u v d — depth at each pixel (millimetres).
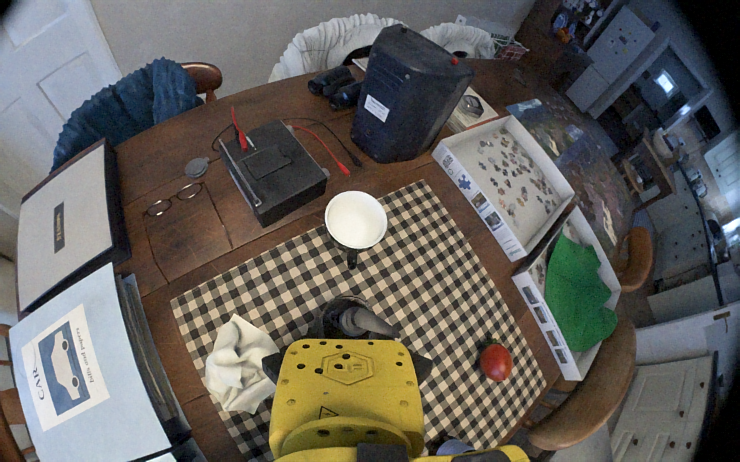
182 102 493
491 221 494
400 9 1022
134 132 510
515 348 421
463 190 525
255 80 1064
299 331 378
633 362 328
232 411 317
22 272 249
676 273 1441
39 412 172
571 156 724
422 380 191
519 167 610
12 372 604
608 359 393
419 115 402
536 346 430
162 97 461
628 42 1456
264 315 378
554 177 602
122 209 389
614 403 289
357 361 175
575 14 1199
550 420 359
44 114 565
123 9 435
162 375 308
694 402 449
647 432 653
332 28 589
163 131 471
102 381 230
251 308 378
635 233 644
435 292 437
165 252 384
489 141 622
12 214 600
